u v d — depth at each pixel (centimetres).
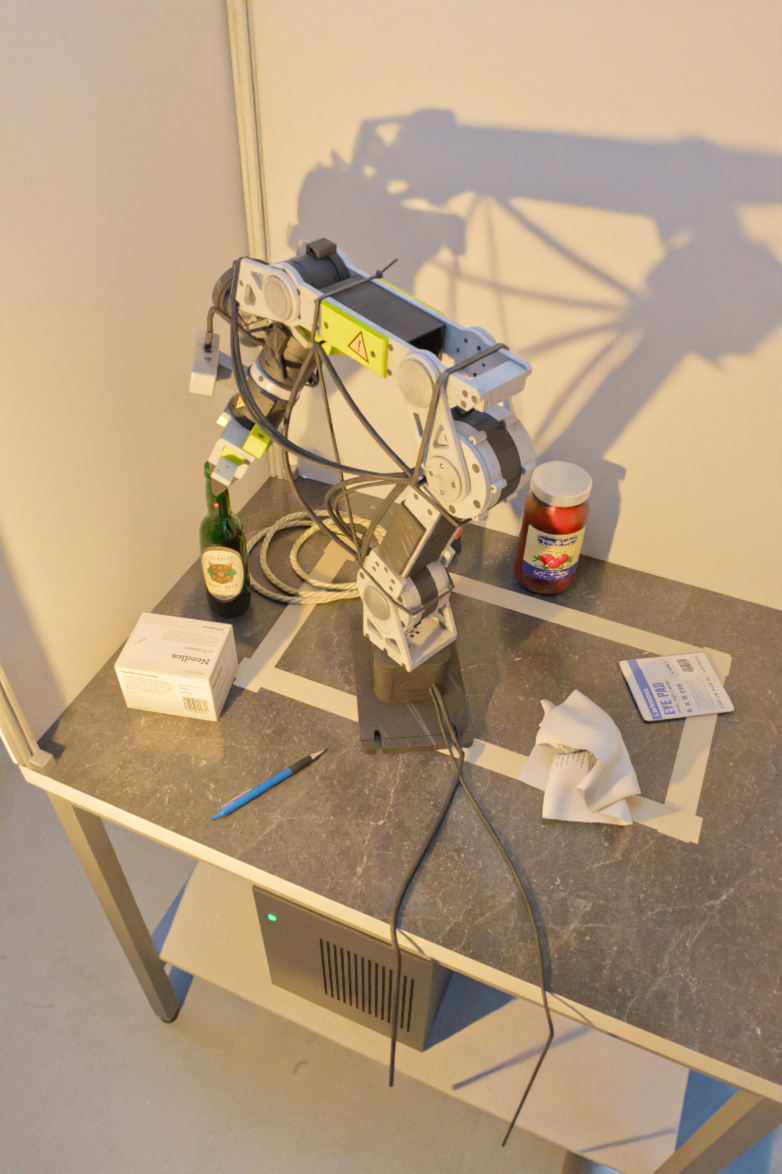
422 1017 115.9
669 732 98.7
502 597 114.3
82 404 87.5
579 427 107.9
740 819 90.6
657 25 77.2
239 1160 134.4
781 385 94.1
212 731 98.1
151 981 135.2
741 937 81.3
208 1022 149.7
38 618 90.8
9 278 73.7
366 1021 126.1
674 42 77.6
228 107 95.4
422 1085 142.8
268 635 108.9
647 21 77.3
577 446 109.7
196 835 88.6
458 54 85.6
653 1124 118.8
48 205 75.3
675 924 82.2
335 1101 140.9
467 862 86.8
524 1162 134.7
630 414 103.8
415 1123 138.6
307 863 86.5
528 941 80.9
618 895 84.3
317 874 85.7
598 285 95.3
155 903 165.4
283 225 106.3
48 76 71.0
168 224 91.8
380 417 119.5
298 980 126.3
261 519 125.4
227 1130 137.5
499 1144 136.5
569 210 91.3
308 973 122.6
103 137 79.0
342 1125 138.3
